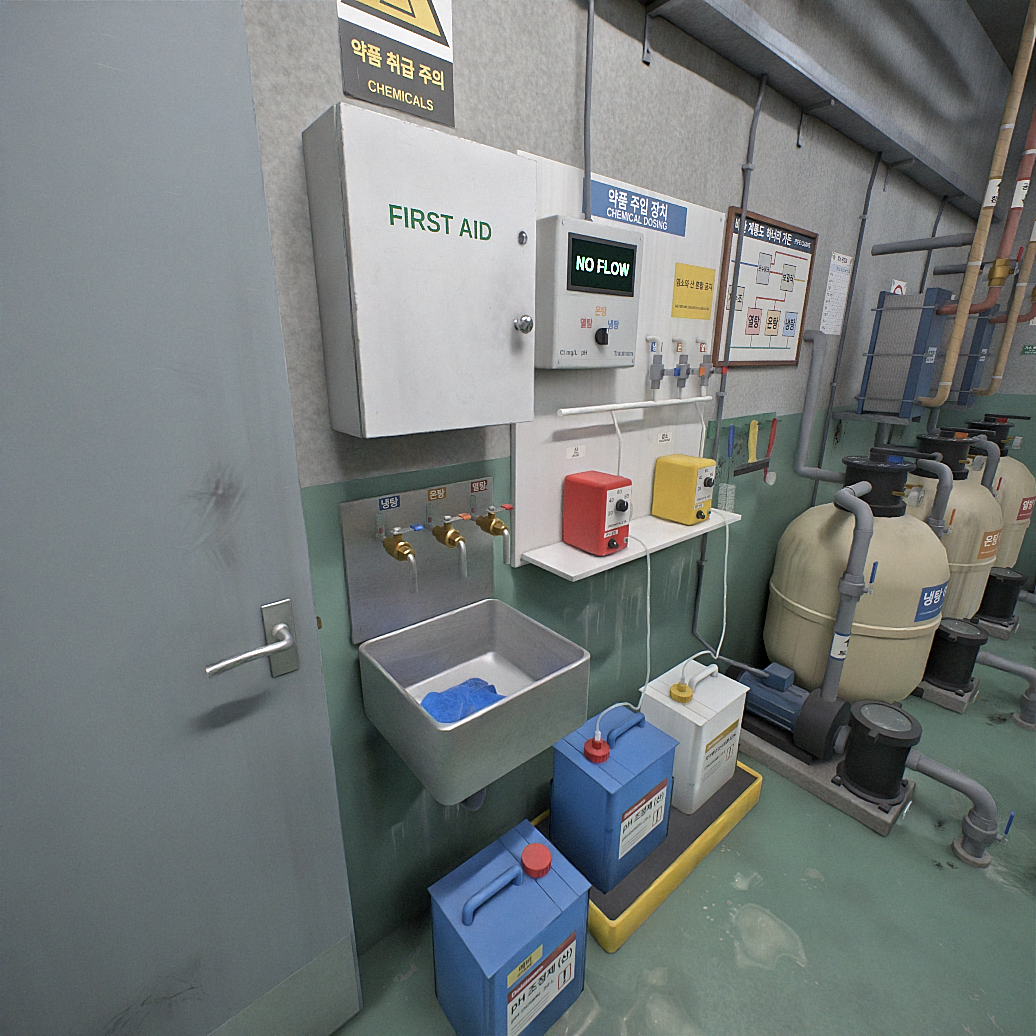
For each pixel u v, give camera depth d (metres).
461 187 0.851
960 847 1.585
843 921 1.396
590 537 1.294
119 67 0.592
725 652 2.263
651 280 1.387
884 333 2.191
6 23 0.532
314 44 0.806
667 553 1.783
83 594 0.681
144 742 0.769
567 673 1.006
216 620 0.795
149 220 0.639
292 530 0.839
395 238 0.802
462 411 0.952
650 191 1.309
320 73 0.820
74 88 0.573
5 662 0.646
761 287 1.758
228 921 0.923
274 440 0.790
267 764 0.903
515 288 0.963
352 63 0.843
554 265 1.081
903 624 1.833
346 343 0.836
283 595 0.853
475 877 1.154
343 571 1.039
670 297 1.453
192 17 0.622
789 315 1.923
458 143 0.831
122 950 0.816
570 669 1.009
